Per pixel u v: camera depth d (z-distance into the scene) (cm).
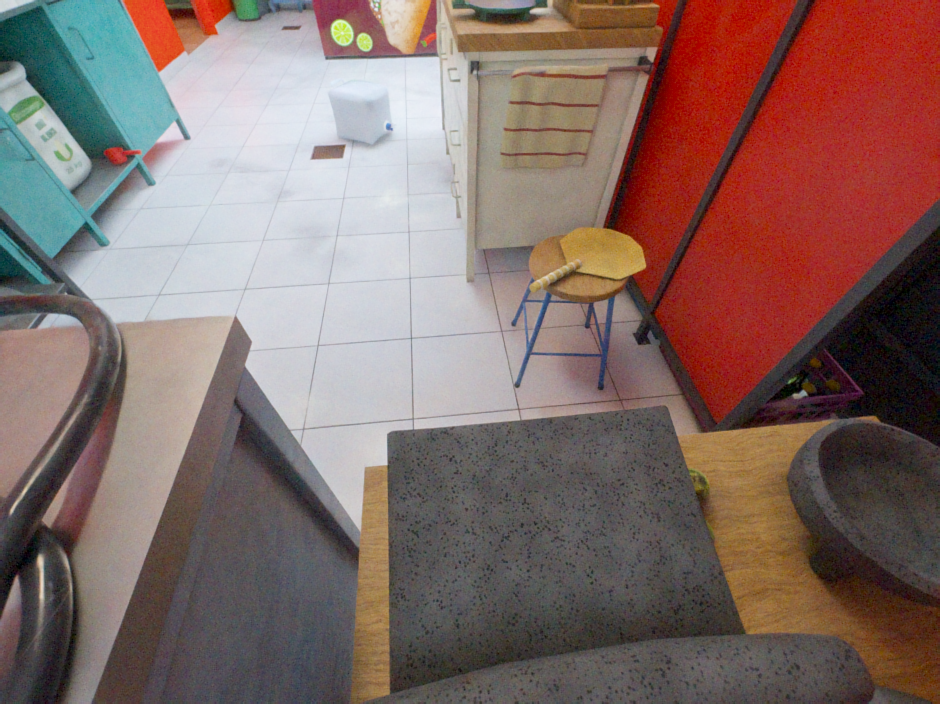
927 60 59.0
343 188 220.6
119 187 220.3
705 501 54.9
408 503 37.8
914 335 106.5
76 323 154.6
